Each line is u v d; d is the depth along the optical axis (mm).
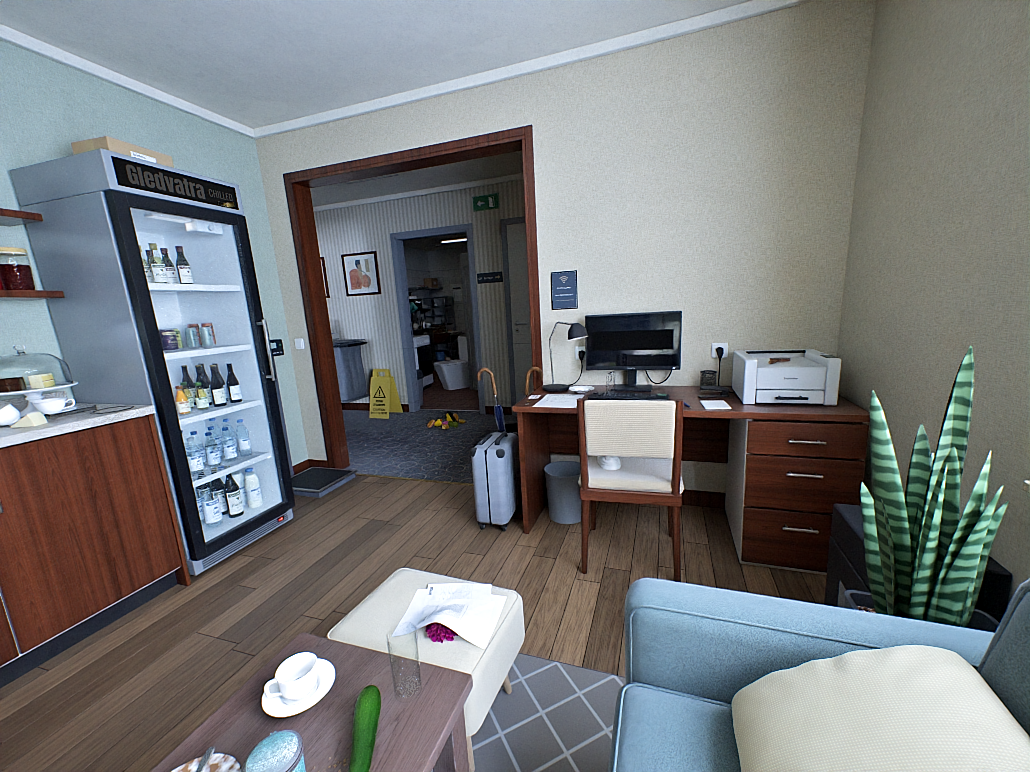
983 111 1254
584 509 1978
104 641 1809
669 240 2381
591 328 2492
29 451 1615
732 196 2244
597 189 2447
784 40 2054
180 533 2136
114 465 1854
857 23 1963
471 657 1144
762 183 2192
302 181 3071
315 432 3521
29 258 2051
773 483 1918
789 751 666
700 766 778
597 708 1366
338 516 2768
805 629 870
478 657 1151
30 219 1878
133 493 1920
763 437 1892
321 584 2082
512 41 2224
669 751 806
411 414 5366
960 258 1327
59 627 1705
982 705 612
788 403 1965
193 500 2115
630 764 797
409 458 3771
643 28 2188
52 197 1922
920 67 1572
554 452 2812
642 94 2282
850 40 1982
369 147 2847
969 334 1280
